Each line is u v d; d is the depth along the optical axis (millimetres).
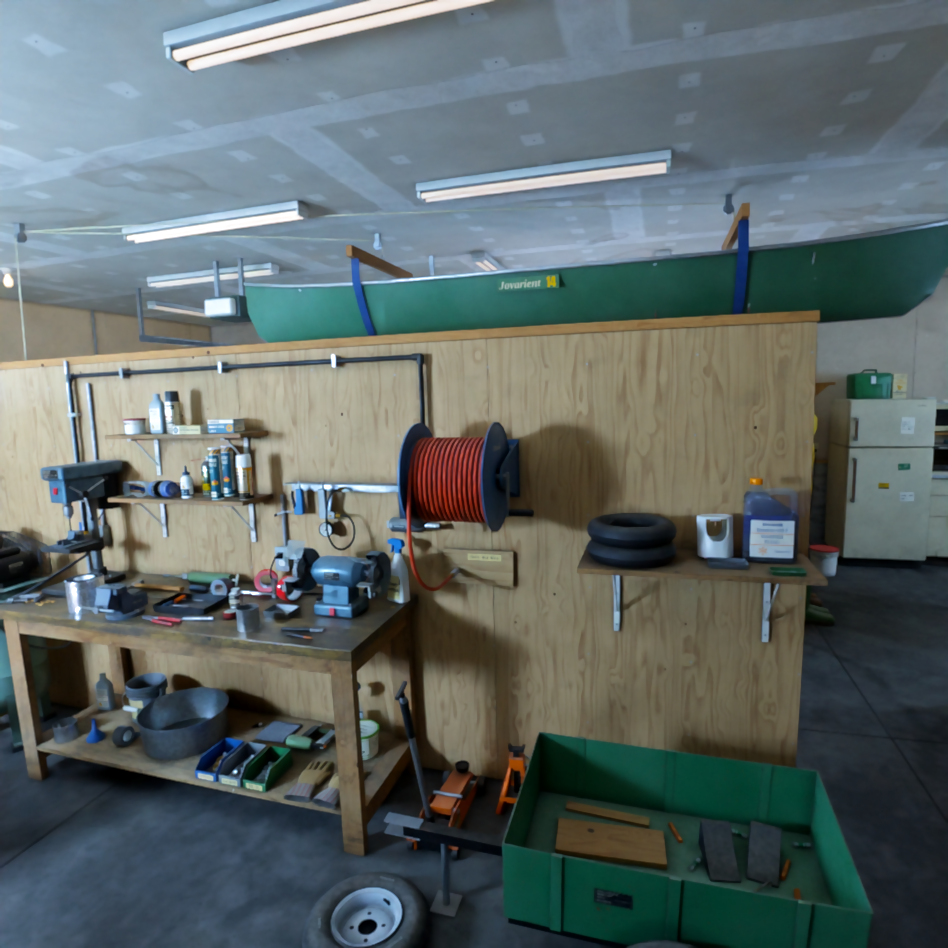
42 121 2136
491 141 2490
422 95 2081
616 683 2458
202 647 2326
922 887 1986
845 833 2261
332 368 2634
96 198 2978
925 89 2080
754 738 2328
